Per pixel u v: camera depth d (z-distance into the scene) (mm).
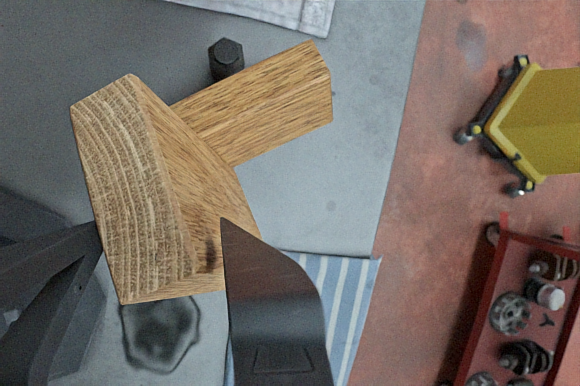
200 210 149
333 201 360
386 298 1328
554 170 1116
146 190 129
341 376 377
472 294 1383
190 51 325
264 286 79
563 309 1294
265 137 256
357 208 364
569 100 948
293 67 216
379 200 367
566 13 1305
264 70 219
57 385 343
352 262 362
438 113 1274
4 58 302
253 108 215
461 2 1239
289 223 357
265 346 72
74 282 119
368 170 361
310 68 214
